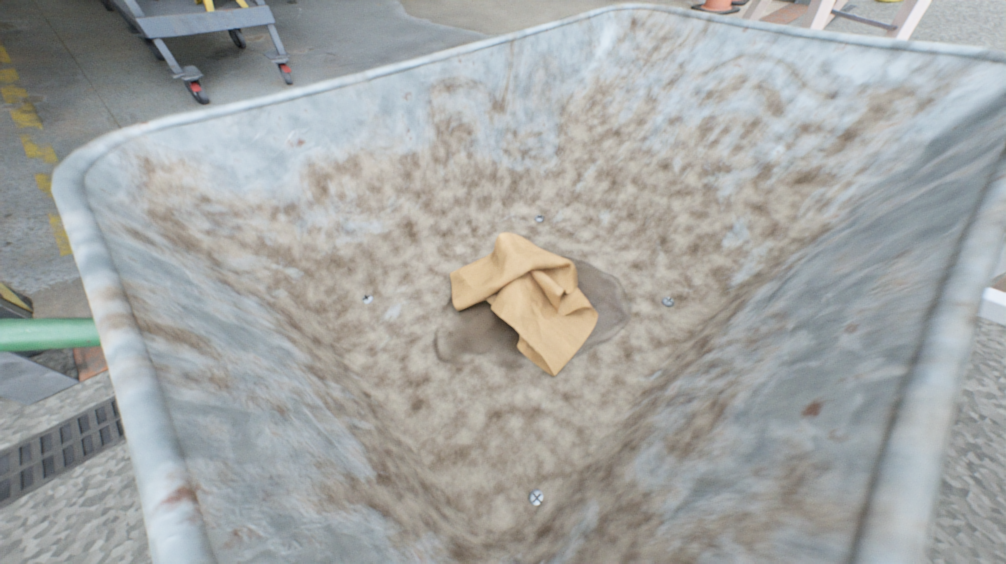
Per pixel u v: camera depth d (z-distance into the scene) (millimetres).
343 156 486
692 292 564
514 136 642
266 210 452
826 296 332
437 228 605
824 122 535
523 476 397
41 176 1347
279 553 177
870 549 153
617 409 441
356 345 503
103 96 1771
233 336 299
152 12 1615
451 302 552
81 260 251
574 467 395
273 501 197
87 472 728
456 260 613
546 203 711
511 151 649
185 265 336
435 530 308
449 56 530
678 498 250
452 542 312
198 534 155
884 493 165
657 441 326
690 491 247
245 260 429
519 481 394
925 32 2326
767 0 1430
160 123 379
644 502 270
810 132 540
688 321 529
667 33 666
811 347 285
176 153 390
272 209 456
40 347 381
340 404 353
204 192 407
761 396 277
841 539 163
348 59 2190
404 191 548
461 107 564
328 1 3007
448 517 347
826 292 338
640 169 647
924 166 435
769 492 205
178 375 217
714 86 612
